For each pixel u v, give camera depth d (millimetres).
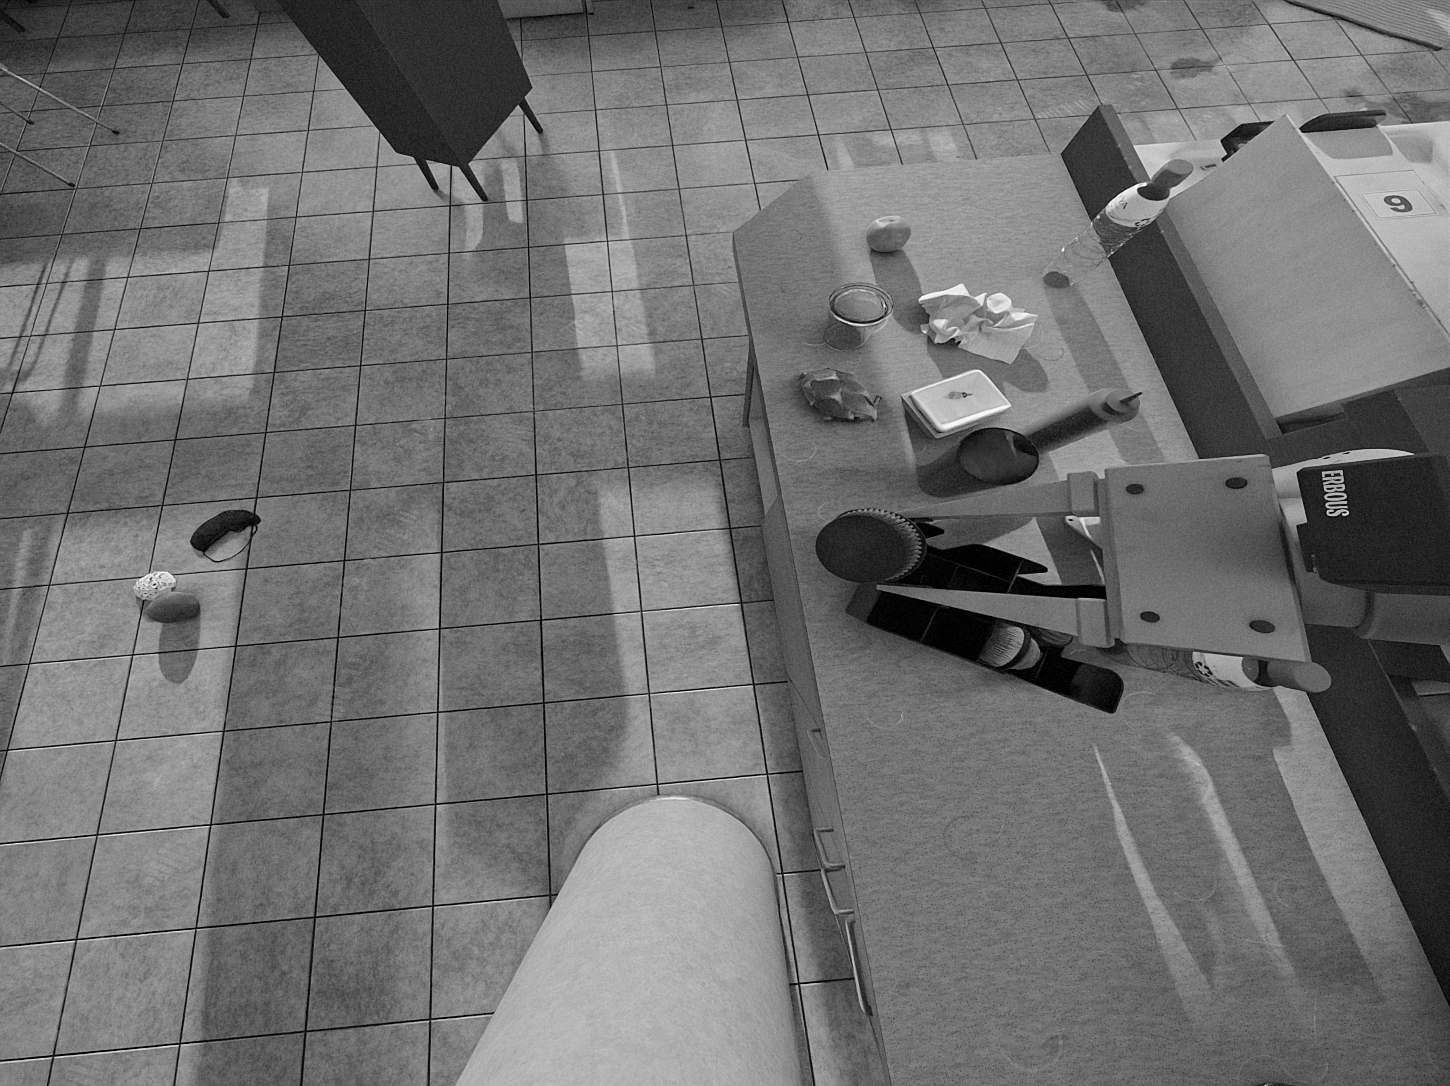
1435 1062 473
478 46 1605
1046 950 501
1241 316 629
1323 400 560
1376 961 496
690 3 2242
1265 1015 484
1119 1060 475
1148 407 676
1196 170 805
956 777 547
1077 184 787
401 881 1283
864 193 791
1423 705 528
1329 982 491
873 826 535
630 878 976
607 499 1580
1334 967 495
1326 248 537
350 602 1494
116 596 1506
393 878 1285
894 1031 484
